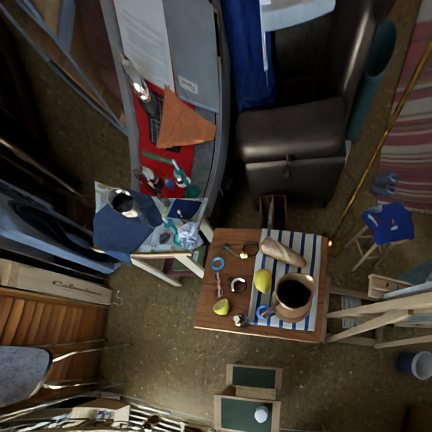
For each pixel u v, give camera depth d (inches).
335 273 55.71
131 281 55.29
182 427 42.82
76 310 47.03
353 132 55.42
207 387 54.05
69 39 49.07
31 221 43.51
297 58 39.51
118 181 56.80
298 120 31.41
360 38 30.35
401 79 58.39
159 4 33.19
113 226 28.06
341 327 55.04
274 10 29.44
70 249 44.73
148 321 54.74
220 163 33.77
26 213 42.25
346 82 32.54
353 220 56.63
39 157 56.70
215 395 36.53
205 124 32.87
